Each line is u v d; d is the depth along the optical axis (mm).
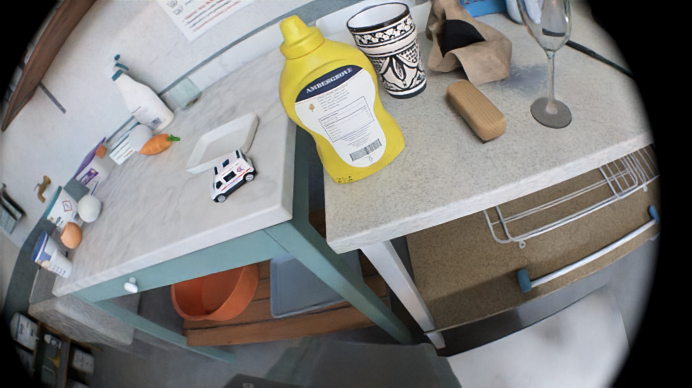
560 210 700
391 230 310
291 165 409
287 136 427
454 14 326
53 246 623
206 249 474
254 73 641
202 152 507
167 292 1204
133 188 617
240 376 97
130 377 1483
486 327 898
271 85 551
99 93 730
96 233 613
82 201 614
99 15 524
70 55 590
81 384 1534
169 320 1156
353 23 355
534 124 280
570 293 785
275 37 666
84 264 563
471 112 288
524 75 324
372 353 80
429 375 65
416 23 479
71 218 707
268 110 491
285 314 909
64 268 583
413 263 854
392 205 314
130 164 740
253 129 453
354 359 76
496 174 274
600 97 244
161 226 449
